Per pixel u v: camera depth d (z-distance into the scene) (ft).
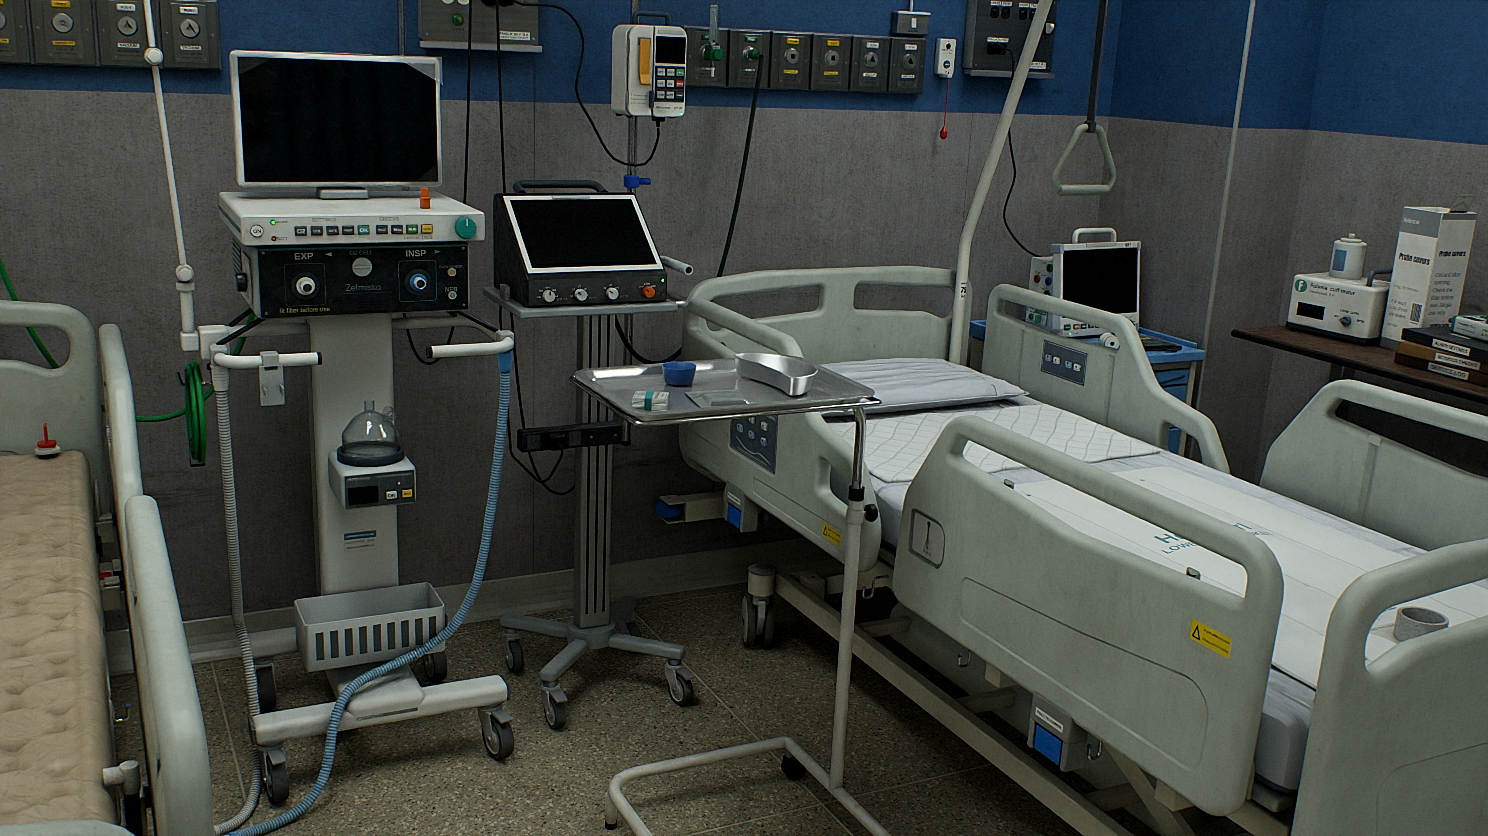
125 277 10.249
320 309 8.703
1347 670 5.752
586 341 10.204
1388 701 5.939
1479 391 9.892
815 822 9.215
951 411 11.312
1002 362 12.564
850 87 12.454
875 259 13.194
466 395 11.697
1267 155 12.784
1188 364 12.973
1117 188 13.983
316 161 9.123
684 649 10.737
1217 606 6.127
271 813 9.031
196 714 4.057
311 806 9.134
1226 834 9.296
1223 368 13.262
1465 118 11.466
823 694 11.063
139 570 5.095
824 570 11.779
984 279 13.843
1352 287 11.398
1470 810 6.476
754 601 11.635
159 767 4.385
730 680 11.235
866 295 13.256
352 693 9.292
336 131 9.137
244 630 9.412
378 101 9.214
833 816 9.300
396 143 9.330
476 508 12.012
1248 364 13.402
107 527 9.091
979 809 9.467
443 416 11.654
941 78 12.991
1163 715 6.512
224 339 8.665
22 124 9.686
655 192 11.986
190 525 10.944
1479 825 6.535
